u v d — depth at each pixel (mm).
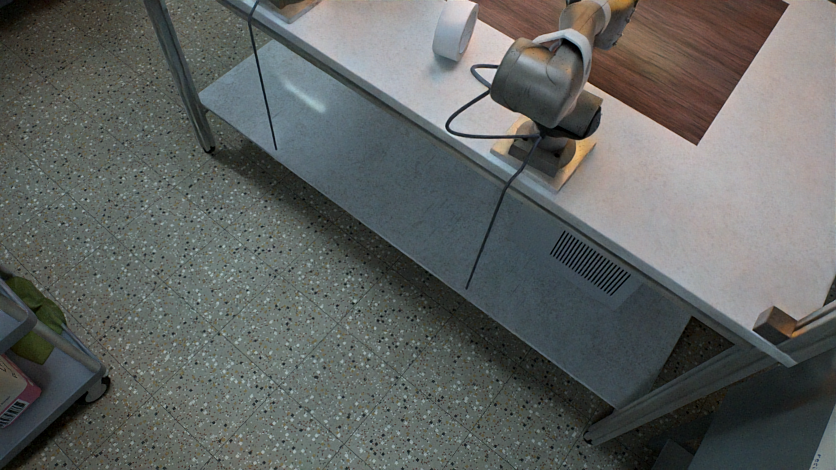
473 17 1051
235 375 1616
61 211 1833
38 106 2035
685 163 993
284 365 1639
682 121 1040
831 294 1874
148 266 1760
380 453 1540
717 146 1018
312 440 1545
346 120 1796
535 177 940
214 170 1950
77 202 1854
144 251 1784
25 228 1795
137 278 1739
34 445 1488
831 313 738
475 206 1671
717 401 1671
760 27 1189
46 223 1809
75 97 2066
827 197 979
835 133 1055
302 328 1697
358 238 1858
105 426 1524
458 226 1634
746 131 1041
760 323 828
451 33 996
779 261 908
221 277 1759
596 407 1640
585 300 1547
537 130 915
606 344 1489
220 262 1784
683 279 880
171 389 1584
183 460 1497
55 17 2259
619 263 950
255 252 1809
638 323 1524
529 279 1567
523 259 1596
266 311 1715
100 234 1803
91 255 1765
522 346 1715
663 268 887
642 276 936
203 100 1798
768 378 1071
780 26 1197
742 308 862
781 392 985
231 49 2232
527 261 1594
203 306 1710
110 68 2145
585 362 1461
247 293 1739
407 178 1703
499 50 1099
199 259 1784
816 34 1193
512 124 991
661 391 1193
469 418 1601
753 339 852
